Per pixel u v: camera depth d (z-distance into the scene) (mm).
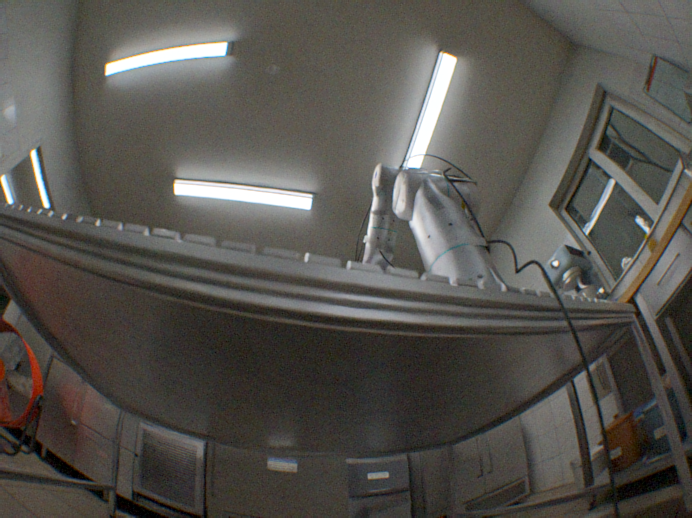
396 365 401
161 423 974
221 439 1039
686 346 361
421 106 1804
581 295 1022
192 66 1459
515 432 1411
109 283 223
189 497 834
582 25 693
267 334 331
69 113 1284
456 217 502
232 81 1609
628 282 944
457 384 496
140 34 1108
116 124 1621
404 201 615
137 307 301
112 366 496
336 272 278
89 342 414
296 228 2542
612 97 967
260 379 432
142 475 783
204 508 802
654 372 285
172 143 1876
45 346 948
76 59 974
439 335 288
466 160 2097
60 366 962
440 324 274
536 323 309
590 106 1167
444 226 492
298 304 252
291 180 2215
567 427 1113
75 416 797
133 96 1494
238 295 241
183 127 1799
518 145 1953
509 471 1158
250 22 1295
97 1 651
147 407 783
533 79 1495
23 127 713
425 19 1306
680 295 365
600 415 133
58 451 530
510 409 860
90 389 1000
